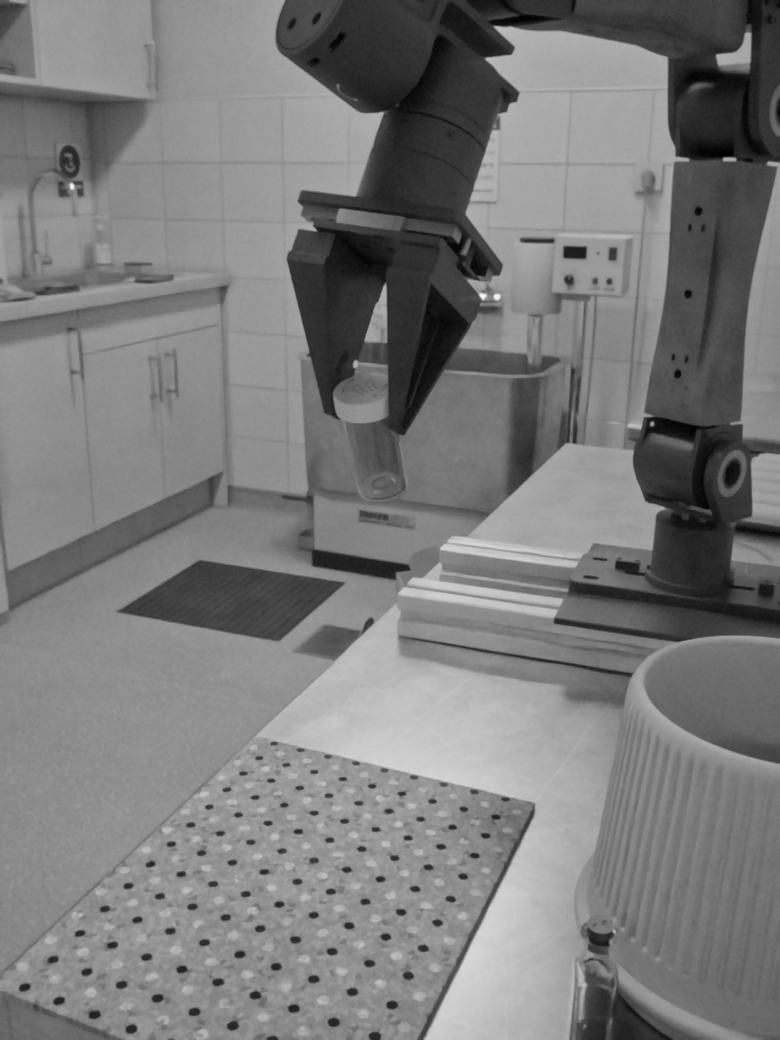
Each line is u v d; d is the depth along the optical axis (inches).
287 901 21.41
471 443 118.77
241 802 24.83
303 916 20.97
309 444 128.15
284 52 20.31
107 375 126.53
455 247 21.93
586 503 49.16
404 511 126.70
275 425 151.18
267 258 143.90
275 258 143.41
